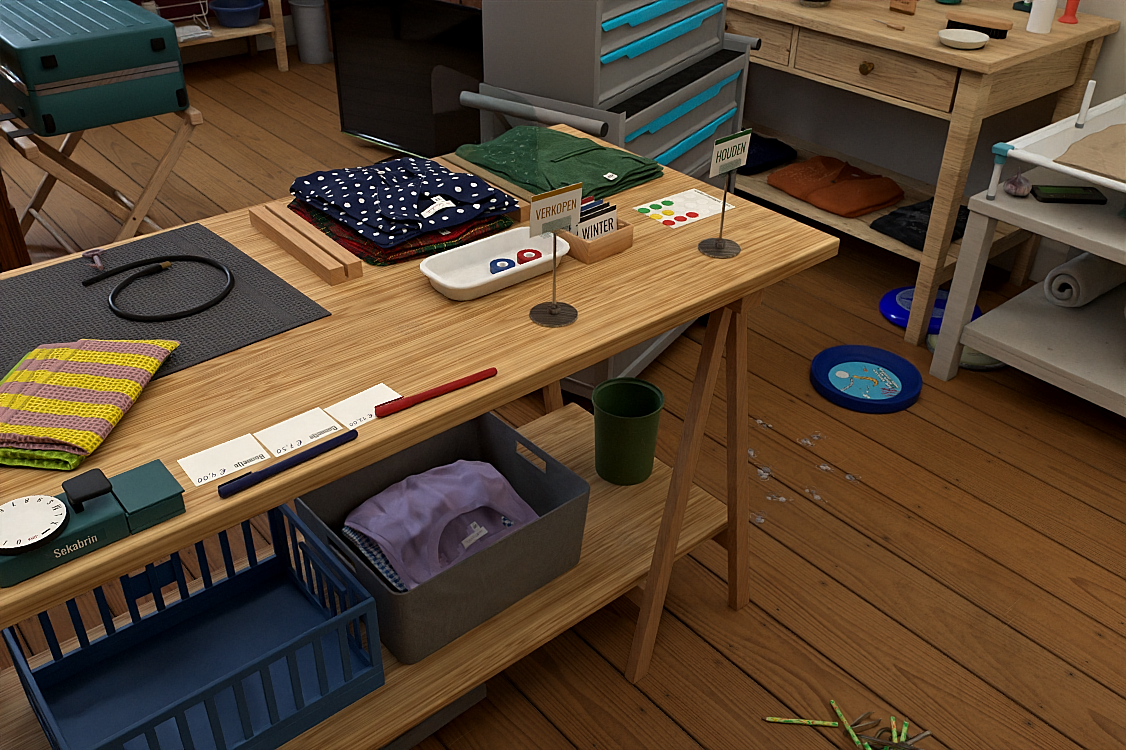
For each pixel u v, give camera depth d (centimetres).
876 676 174.2
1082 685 173.4
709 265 136.8
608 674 173.4
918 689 172.0
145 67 253.3
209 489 95.3
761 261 138.1
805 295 290.4
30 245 307.9
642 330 123.3
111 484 88.1
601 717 165.9
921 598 190.0
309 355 115.6
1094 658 178.5
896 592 191.2
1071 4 253.1
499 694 169.4
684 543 171.8
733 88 238.7
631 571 165.9
